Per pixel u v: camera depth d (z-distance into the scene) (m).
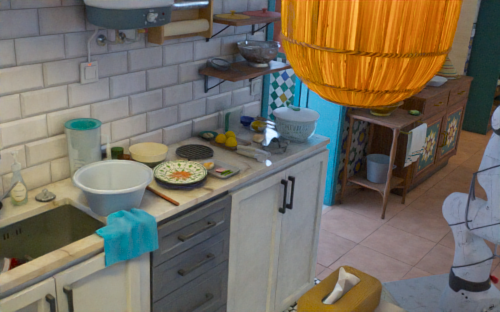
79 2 2.112
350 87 0.620
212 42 2.756
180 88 2.666
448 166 5.226
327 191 4.271
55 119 2.167
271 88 4.990
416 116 4.091
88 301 1.881
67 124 2.152
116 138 2.436
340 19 0.581
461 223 1.685
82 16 2.137
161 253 2.096
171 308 2.242
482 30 5.910
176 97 2.661
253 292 2.744
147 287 2.101
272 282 2.843
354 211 4.238
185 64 2.654
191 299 2.334
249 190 2.447
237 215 2.426
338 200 4.392
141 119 2.523
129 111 2.461
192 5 2.452
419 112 4.149
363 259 3.599
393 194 4.569
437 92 4.358
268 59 2.812
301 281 3.136
